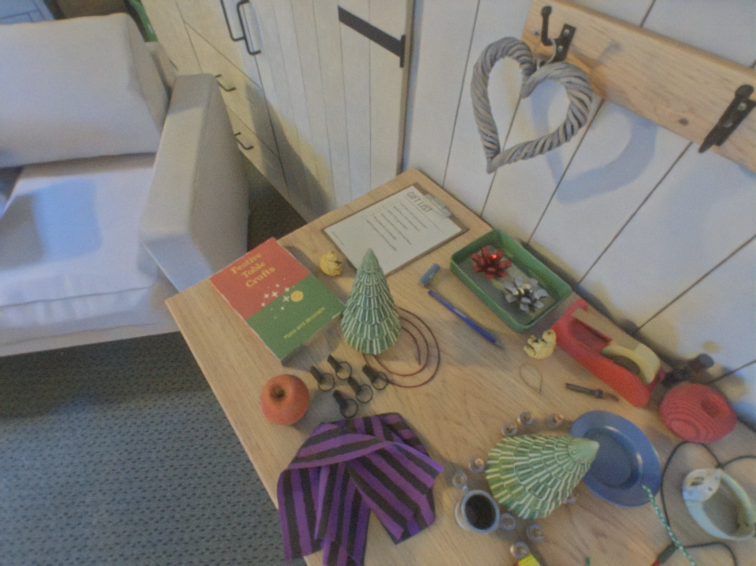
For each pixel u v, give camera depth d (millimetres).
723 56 352
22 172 1248
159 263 971
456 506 440
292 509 453
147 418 1240
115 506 1099
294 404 474
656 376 522
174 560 1028
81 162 1269
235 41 1175
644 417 516
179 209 930
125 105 1107
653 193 464
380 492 455
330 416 516
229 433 1214
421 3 606
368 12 683
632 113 437
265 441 498
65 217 1125
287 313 582
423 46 635
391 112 779
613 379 523
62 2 2698
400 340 581
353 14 715
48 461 1166
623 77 410
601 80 428
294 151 1339
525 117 550
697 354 526
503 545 434
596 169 505
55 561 1026
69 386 1300
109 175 1232
